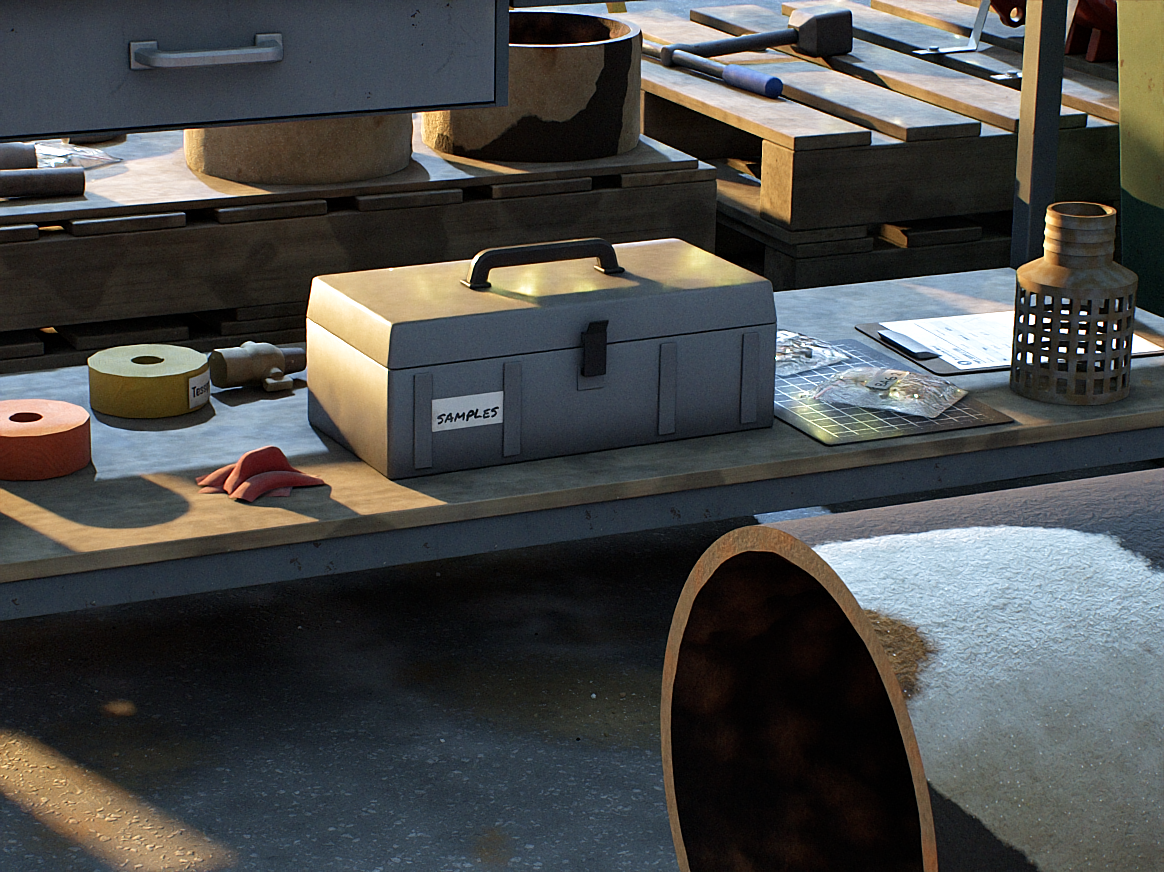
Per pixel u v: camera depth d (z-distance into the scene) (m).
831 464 3.148
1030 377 3.422
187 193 3.589
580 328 3.084
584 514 3.040
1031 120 3.848
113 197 3.562
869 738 1.634
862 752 1.630
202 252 3.560
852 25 4.492
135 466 3.061
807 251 3.971
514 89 3.761
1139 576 1.435
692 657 1.564
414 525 2.953
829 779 1.615
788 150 3.933
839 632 1.602
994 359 3.489
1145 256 3.937
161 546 2.841
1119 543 1.453
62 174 3.548
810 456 3.135
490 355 3.041
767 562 1.517
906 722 1.352
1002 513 1.470
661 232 3.829
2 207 3.501
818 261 3.983
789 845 1.598
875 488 3.187
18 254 3.461
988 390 3.380
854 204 3.982
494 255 3.133
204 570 2.873
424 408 3.019
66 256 3.487
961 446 3.214
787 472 3.127
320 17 2.755
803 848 1.600
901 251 4.035
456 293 3.108
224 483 2.994
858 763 1.629
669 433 3.164
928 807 1.342
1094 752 1.378
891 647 1.365
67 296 3.501
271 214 3.588
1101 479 1.536
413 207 3.668
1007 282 3.856
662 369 3.138
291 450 3.121
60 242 3.479
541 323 3.062
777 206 3.976
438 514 2.961
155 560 2.843
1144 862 1.390
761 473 3.113
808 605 1.574
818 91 4.220
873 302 3.747
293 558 2.911
